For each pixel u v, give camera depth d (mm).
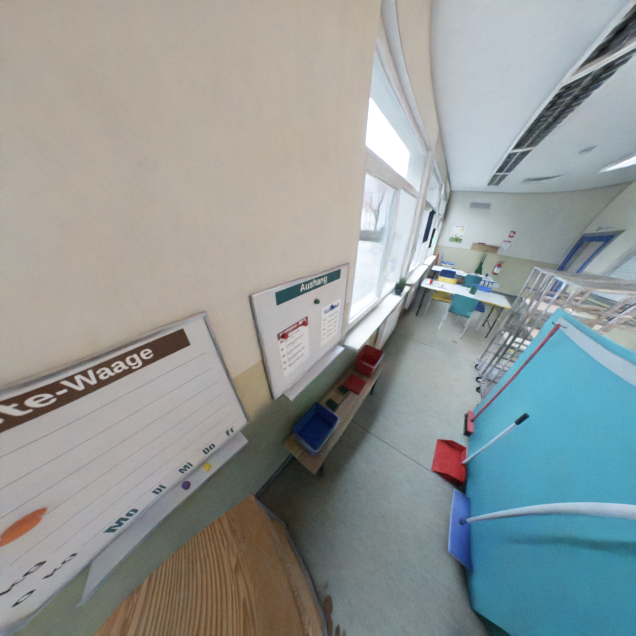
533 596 606
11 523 285
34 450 269
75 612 438
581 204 3458
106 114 225
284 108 433
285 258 657
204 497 715
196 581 378
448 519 1036
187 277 415
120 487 400
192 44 264
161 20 238
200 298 459
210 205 397
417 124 1365
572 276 1242
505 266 4867
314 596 685
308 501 1171
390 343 2902
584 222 3522
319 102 509
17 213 202
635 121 1680
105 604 495
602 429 584
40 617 386
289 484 1266
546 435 762
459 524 955
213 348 526
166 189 318
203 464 622
